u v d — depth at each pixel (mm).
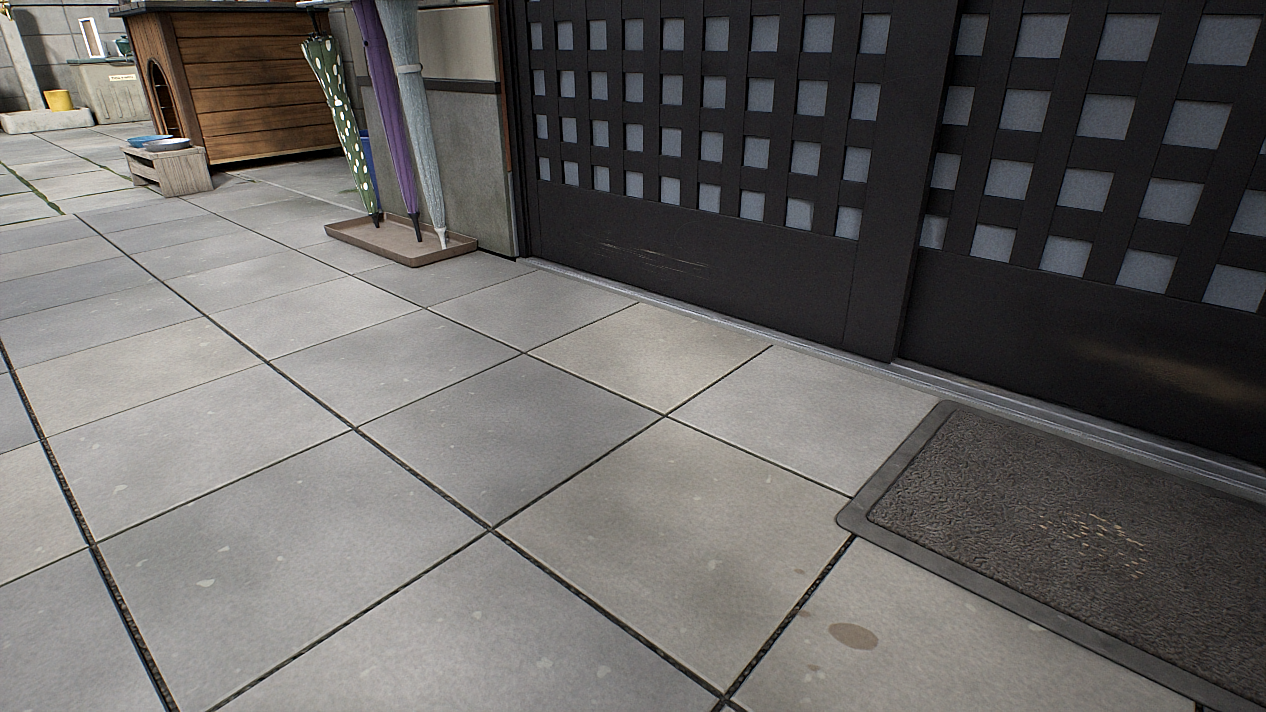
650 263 1259
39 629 549
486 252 1710
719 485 738
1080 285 816
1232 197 687
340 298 1278
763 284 1100
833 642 543
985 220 868
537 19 1240
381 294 1297
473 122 1420
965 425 831
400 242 1614
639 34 1105
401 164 1500
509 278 1380
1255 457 749
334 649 537
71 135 3832
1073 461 757
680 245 1193
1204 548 622
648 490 731
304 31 2595
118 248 1625
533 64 1289
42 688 497
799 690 503
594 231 1333
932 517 671
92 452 796
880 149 892
